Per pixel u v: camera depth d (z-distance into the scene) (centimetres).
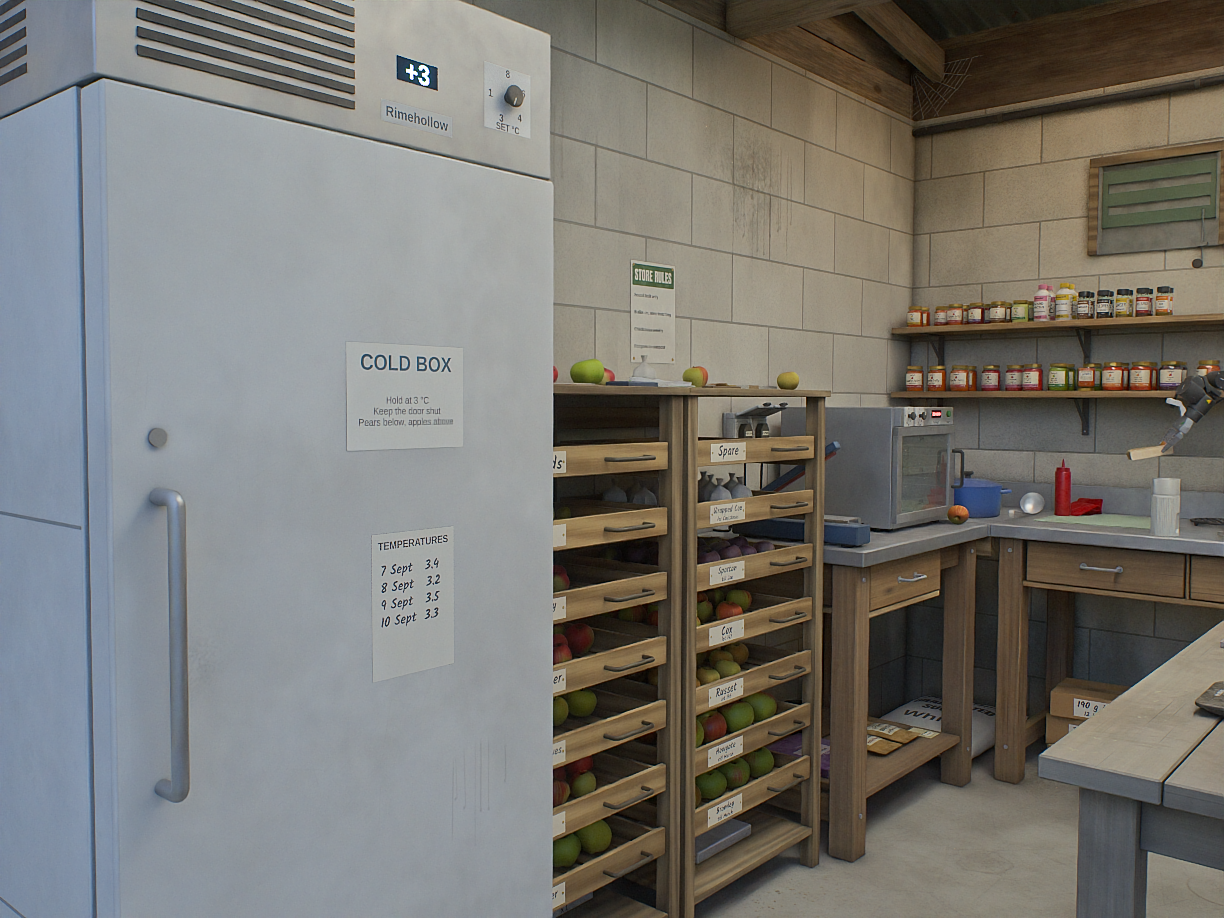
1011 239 417.9
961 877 290.8
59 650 129.6
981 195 425.2
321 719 142.4
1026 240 414.1
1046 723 371.8
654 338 313.8
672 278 319.4
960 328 409.9
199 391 127.6
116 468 120.4
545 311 172.4
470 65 160.0
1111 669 398.7
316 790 142.2
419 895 156.4
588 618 272.9
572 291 286.3
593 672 223.5
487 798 166.2
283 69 135.8
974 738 380.9
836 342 397.9
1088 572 344.1
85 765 125.7
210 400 128.7
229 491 131.1
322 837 143.1
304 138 137.4
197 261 126.9
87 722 125.4
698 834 254.9
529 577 171.7
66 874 130.4
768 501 273.7
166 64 124.4
